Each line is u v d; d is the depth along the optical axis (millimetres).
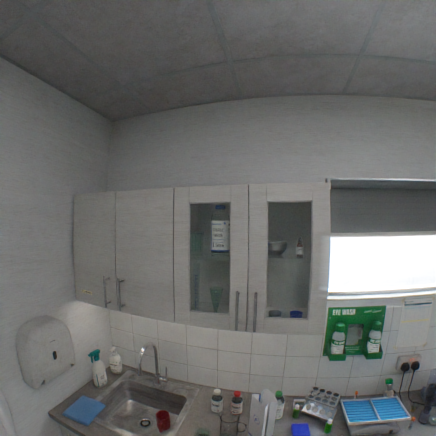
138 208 1022
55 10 506
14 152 794
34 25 541
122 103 1237
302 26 646
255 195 882
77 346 1105
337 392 903
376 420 669
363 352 953
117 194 1060
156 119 1379
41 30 574
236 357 1174
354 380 977
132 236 1026
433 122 912
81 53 754
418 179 951
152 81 1038
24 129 830
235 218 900
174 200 974
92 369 1093
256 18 634
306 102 1130
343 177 1067
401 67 737
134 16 609
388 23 531
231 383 1172
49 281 984
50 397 839
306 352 1070
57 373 821
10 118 750
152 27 673
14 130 779
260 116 1198
